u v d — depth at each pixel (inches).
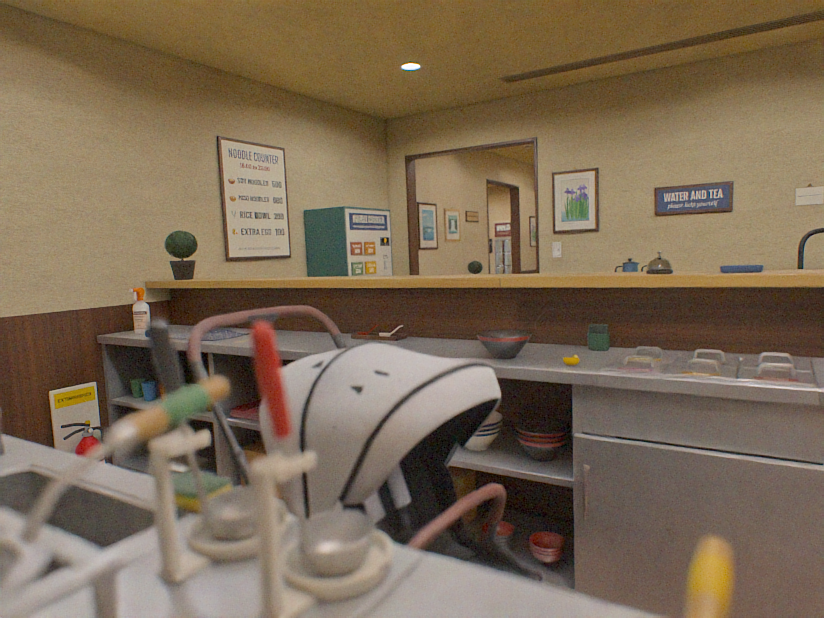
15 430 108.14
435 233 240.72
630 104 165.13
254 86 156.16
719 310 75.28
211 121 144.45
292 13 114.44
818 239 145.42
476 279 86.25
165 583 26.57
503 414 93.25
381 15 117.12
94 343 120.48
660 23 127.40
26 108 108.69
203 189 142.81
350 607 24.20
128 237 126.40
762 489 58.40
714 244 157.74
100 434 118.82
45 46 111.31
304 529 24.91
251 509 31.96
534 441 74.87
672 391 62.35
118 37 123.04
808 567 57.02
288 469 23.07
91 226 119.49
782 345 72.01
